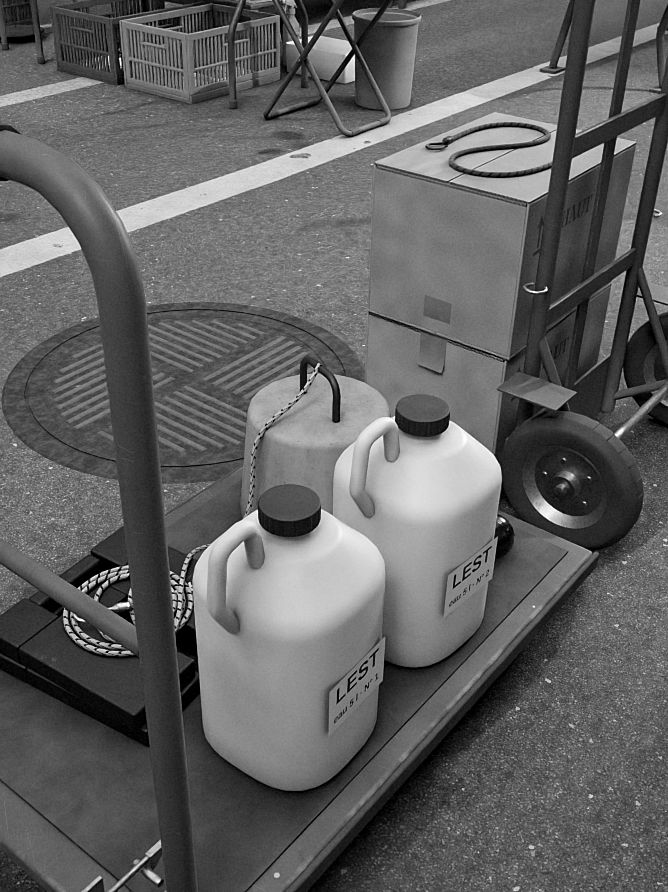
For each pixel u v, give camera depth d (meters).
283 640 0.863
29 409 1.838
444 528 1.009
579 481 1.467
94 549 1.205
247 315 2.175
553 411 1.463
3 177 0.547
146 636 0.651
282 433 1.224
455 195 1.442
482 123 1.685
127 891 0.893
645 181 1.617
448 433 1.046
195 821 0.951
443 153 1.545
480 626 1.179
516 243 1.415
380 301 1.612
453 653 1.141
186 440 1.758
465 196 1.433
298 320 2.160
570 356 1.637
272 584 0.871
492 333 1.505
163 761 0.715
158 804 0.749
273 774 0.962
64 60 3.917
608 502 1.437
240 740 0.964
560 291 1.576
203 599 0.902
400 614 1.072
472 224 1.446
